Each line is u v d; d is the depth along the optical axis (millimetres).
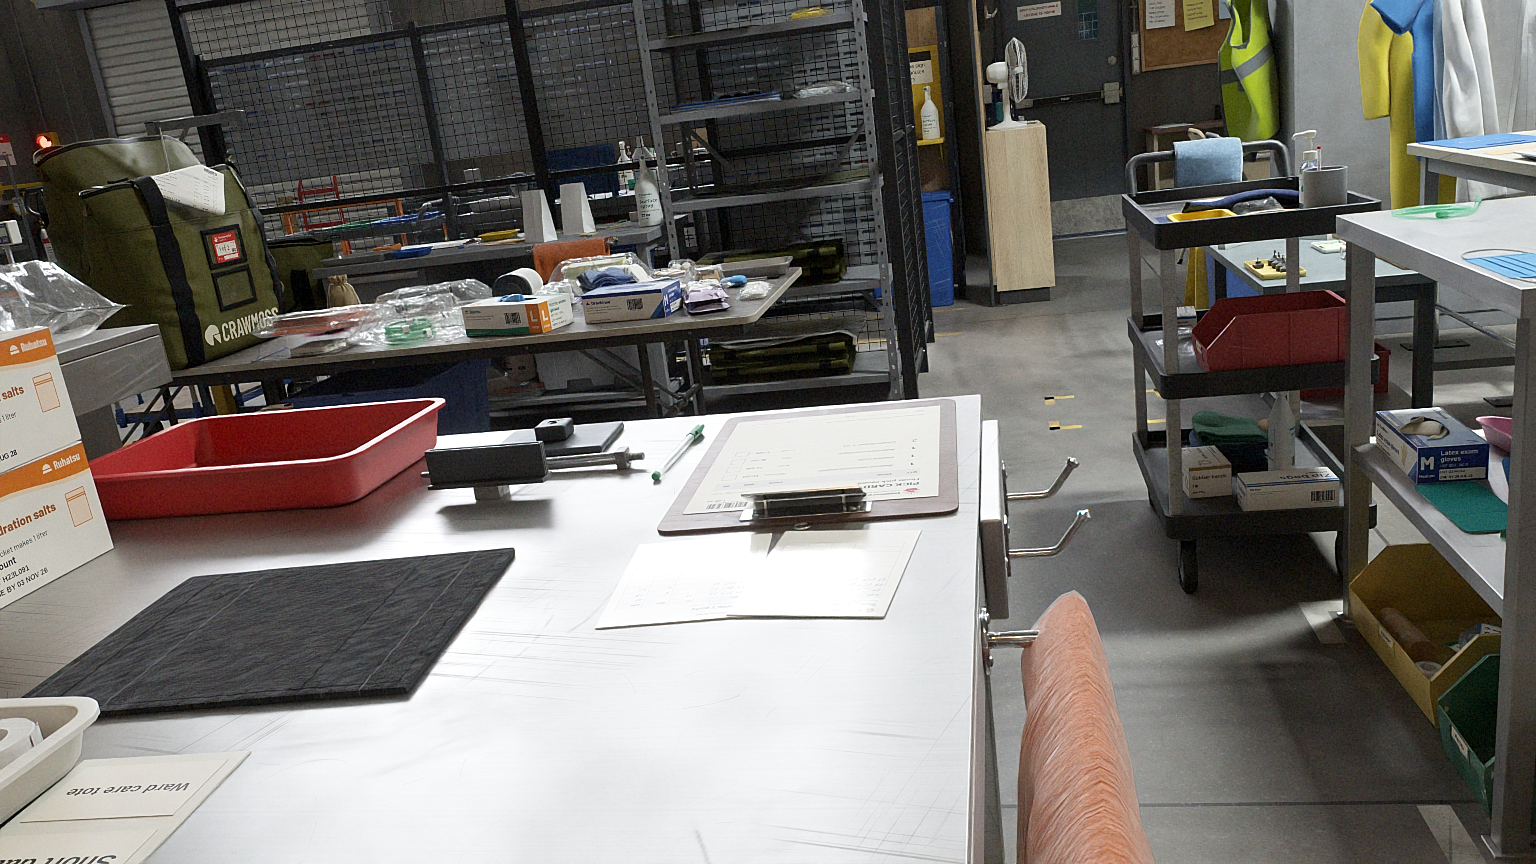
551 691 656
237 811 573
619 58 5042
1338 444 3547
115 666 757
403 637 743
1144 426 3210
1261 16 4692
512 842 519
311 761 612
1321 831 1829
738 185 4899
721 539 853
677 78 4901
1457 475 2092
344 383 3229
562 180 5159
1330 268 3330
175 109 9391
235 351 3179
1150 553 2942
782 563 792
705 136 6525
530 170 9099
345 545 952
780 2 4860
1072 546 3048
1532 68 3534
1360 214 2254
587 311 2893
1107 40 8179
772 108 4426
